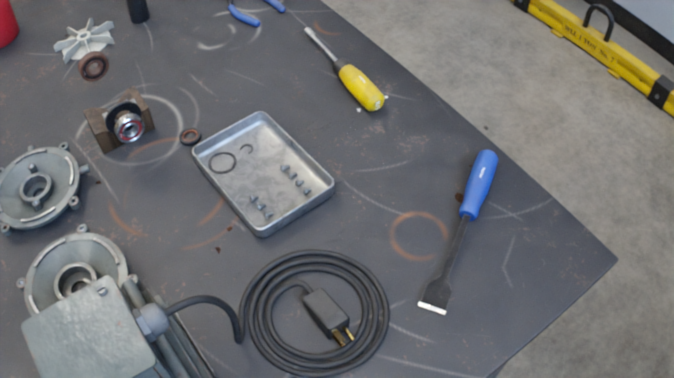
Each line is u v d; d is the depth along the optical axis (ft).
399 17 8.021
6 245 2.276
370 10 8.119
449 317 2.117
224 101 2.826
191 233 2.344
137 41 3.147
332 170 2.556
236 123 2.624
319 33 3.164
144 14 3.227
